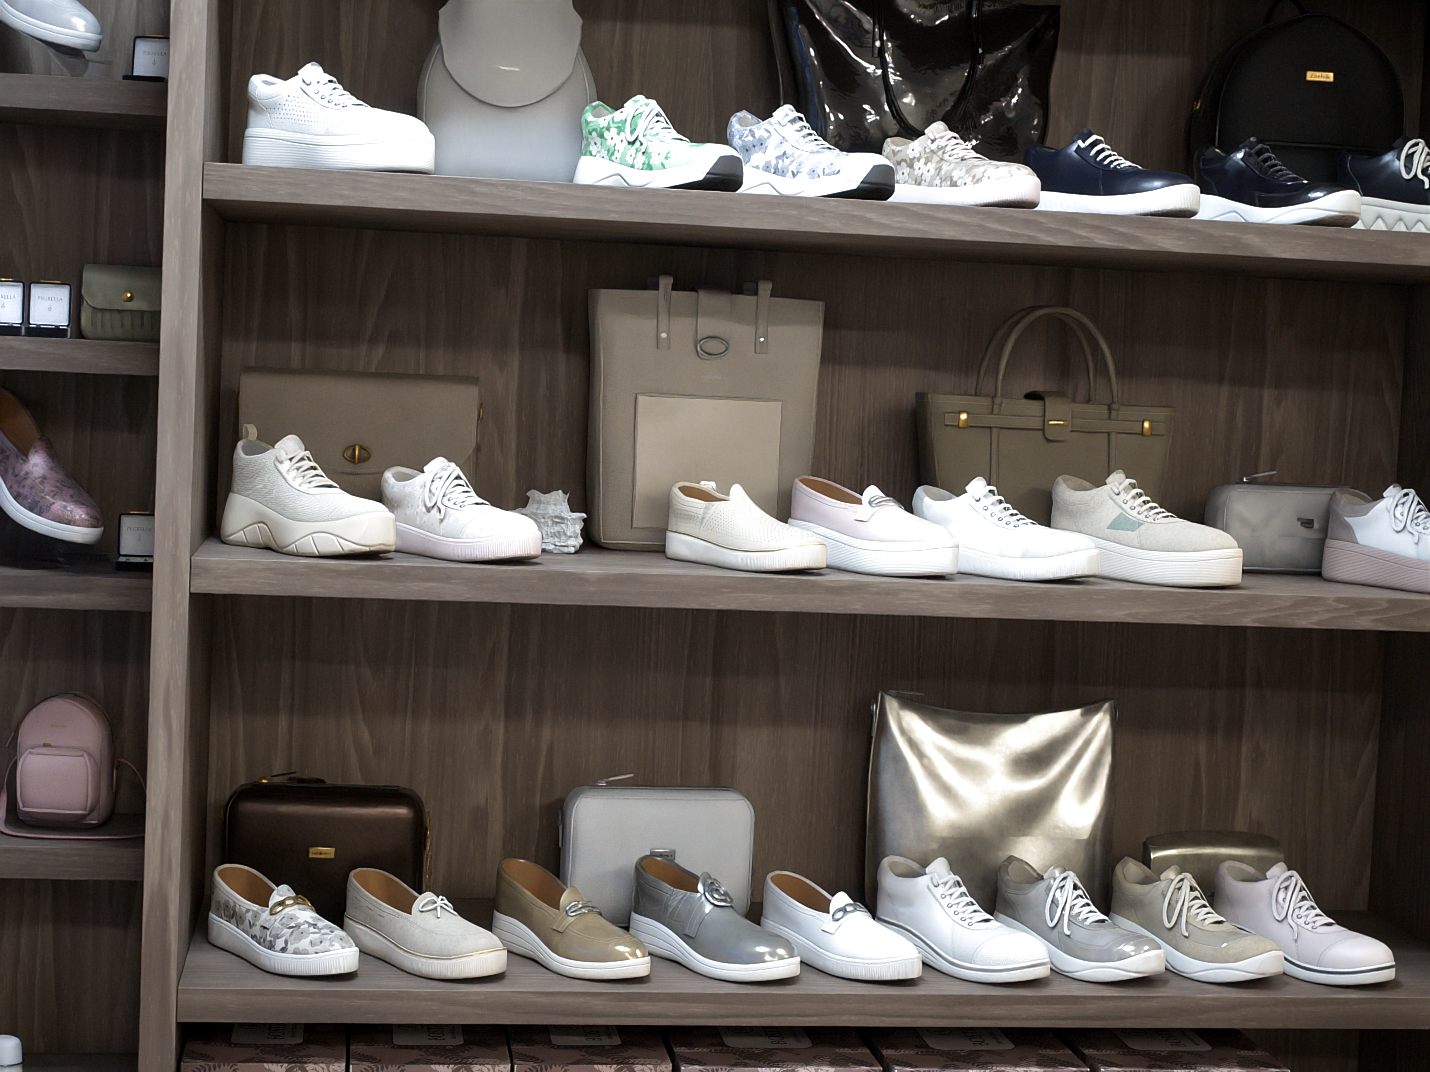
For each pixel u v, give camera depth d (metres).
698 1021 2.783
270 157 2.777
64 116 2.925
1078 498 2.979
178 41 2.615
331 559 2.714
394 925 2.839
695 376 3.036
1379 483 3.351
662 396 3.024
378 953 2.859
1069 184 2.918
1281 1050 3.393
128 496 3.112
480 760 3.199
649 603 2.738
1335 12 3.292
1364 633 3.365
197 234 2.633
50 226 3.073
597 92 3.155
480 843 3.207
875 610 2.777
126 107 2.858
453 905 3.161
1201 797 3.348
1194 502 3.315
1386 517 3.013
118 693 3.129
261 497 2.813
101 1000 3.155
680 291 3.033
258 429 2.956
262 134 2.785
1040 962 2.864
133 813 3.140
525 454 3.177
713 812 3.080
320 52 3.100
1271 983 2.944
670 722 3.232
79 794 2.989
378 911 2.865
